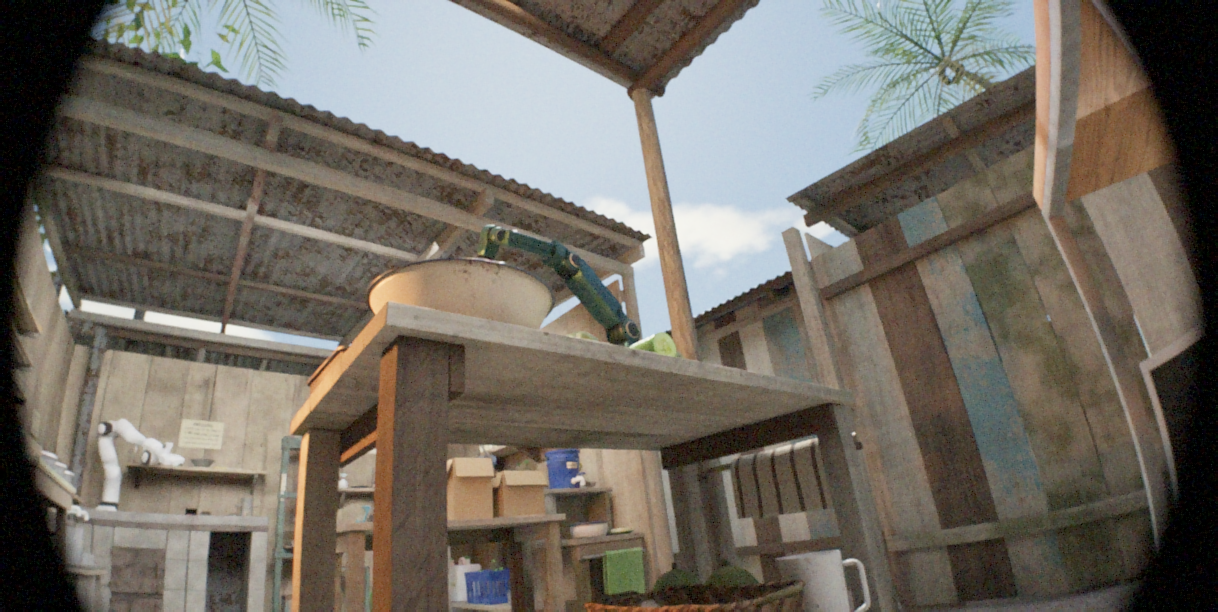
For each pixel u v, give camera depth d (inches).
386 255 133.47
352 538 77.06
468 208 113.95
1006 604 84.34
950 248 103.56
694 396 39.57
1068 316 84.87
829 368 116.71
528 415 39.69
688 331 71.13
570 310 151.71
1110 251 80.46
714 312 177.58
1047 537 81.18
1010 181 95.80
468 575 138.66
